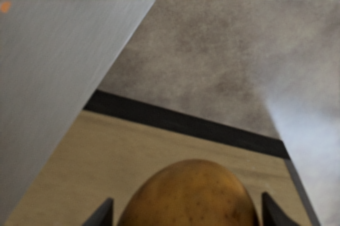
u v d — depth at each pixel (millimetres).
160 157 1367
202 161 201
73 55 401
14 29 370
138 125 1423
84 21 385
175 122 1548
